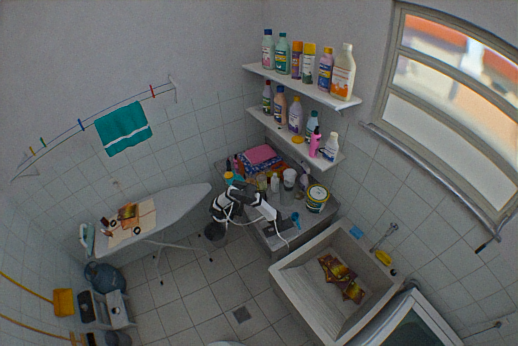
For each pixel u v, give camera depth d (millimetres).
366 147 901
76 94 719
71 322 721
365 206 1064
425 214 701
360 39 642
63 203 981
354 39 666
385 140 764
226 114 1473
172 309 1502
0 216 417
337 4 619
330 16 690
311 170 1425
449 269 608
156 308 1485
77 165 949
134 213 1206
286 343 1311
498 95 278
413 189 730
